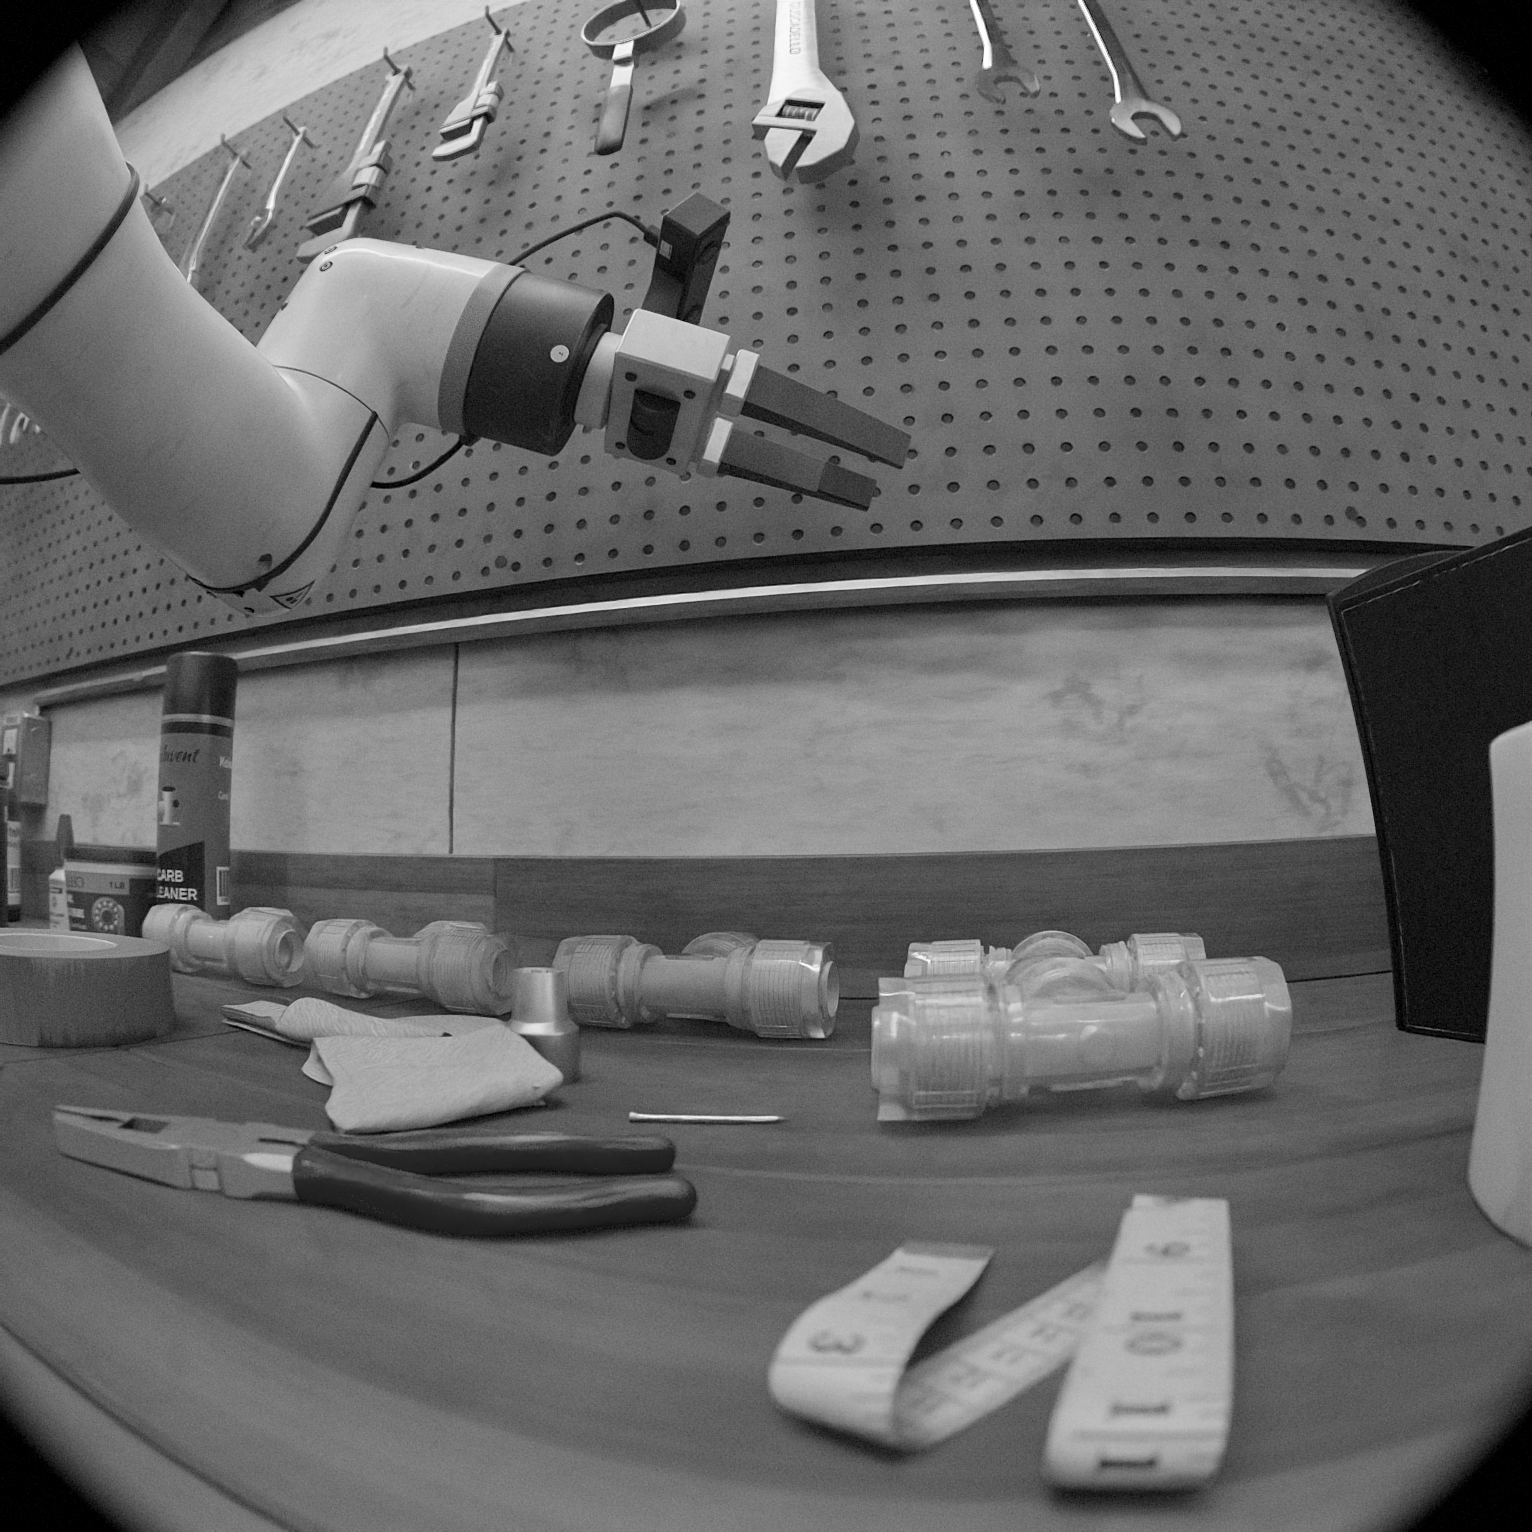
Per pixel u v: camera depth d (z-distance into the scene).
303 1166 0.181
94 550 0.796
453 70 0.750
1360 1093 0.242
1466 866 0.273
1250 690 0.532
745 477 0.532
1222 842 0.513
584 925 0.606
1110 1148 0.233
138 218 0.224
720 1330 0.140
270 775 0.713
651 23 0.682
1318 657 0.521
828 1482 0.092
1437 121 0.479
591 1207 0.184
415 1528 0.073
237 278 0.787
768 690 0.611
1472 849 0.269
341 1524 0.070
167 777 0.595
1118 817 0.547
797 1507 0.086
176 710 0.599
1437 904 0.291
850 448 0.468
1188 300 0.537
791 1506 0.086
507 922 0.621
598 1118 0.286
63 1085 0.229
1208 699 0.539
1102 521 0.542
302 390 0.392
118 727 0.782
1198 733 0.539
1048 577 0.552
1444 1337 0.090
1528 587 0.223
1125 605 0.558
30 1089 0.215
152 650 0.753
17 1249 0.111
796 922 0.572
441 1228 0.175
